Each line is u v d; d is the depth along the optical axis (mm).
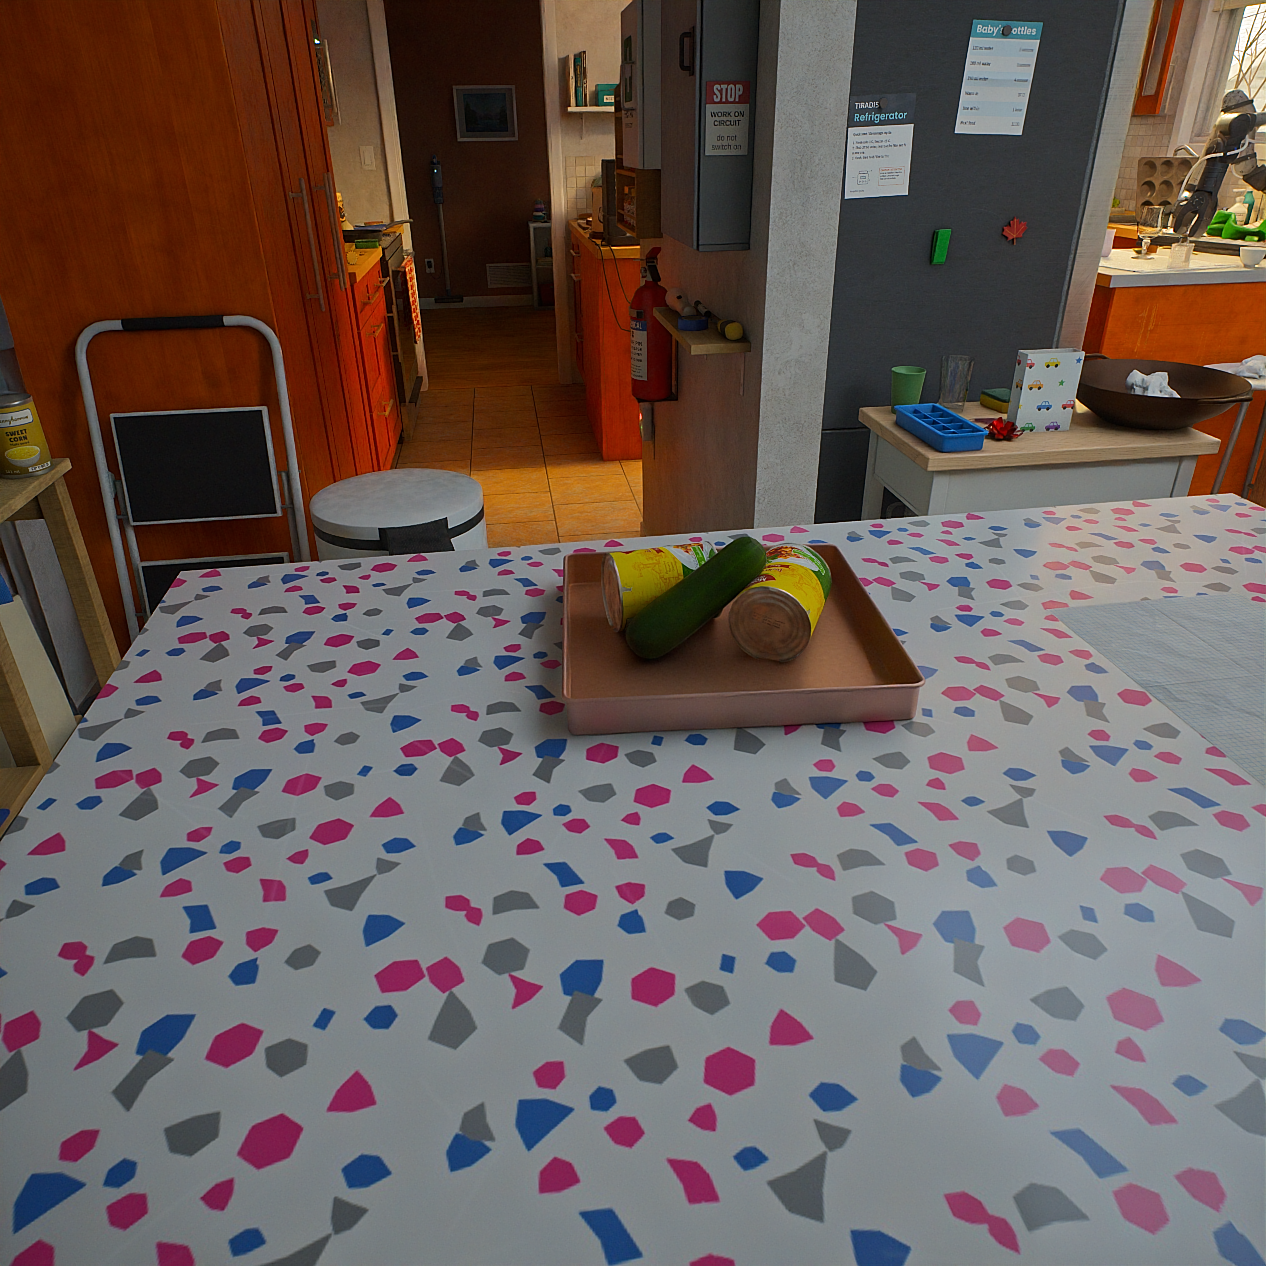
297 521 2234
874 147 1923
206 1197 415
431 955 537
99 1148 436
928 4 1816
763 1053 476
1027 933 545
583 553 964
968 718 745
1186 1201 407
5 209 1958
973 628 880
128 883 593
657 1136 437
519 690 793
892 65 1858
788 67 1437
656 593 849
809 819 638
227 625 909
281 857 612
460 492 1860
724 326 1726
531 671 821
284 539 2377
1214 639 854
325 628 900
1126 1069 465
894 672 795
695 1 1492
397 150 4928
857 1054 475
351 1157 430
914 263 2046
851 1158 427
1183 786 664
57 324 2073
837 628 883
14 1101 458
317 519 1783
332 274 2906
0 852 621
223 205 2010
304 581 997
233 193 2002
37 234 1987
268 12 2344
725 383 1936
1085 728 730
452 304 8235
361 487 1886
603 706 719
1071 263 2102
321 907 572
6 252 1995
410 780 684
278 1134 441
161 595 2233
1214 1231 396
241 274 2078
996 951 533
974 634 870
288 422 2173
